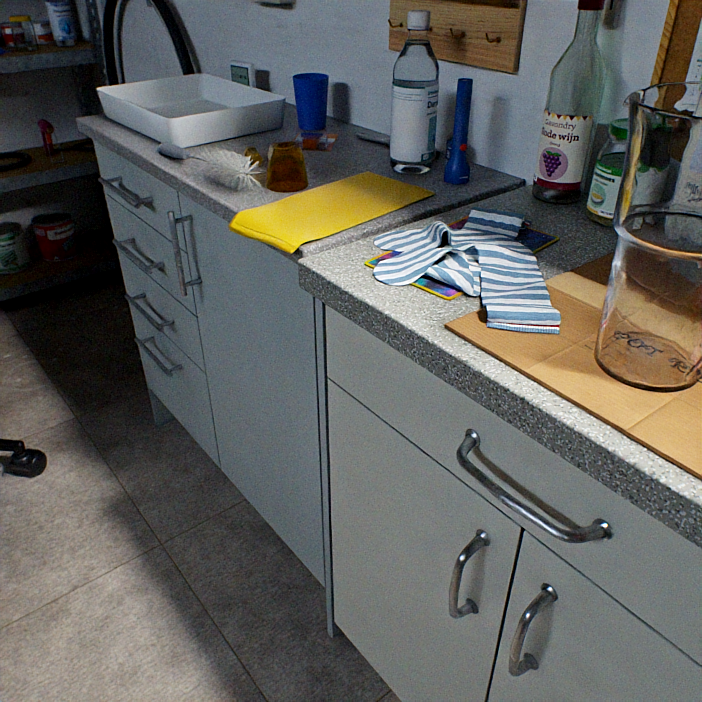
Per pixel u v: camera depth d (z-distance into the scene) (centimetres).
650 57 85.9
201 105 151.7
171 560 153.4
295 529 130.6
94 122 140.5
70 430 193.1
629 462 50.2
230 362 127.2
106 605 143.3
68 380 214.3
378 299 71.6
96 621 140.0
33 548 156.5
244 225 92.4
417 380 73.9
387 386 79.4
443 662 92.9
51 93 255.4
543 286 72.0
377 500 91.8
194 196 107.1
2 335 238.0
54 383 212.9
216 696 126.3
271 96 137.0
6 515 165.3
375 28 124.5
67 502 168.9
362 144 125.7
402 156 108.8
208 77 154.0
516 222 85.9
